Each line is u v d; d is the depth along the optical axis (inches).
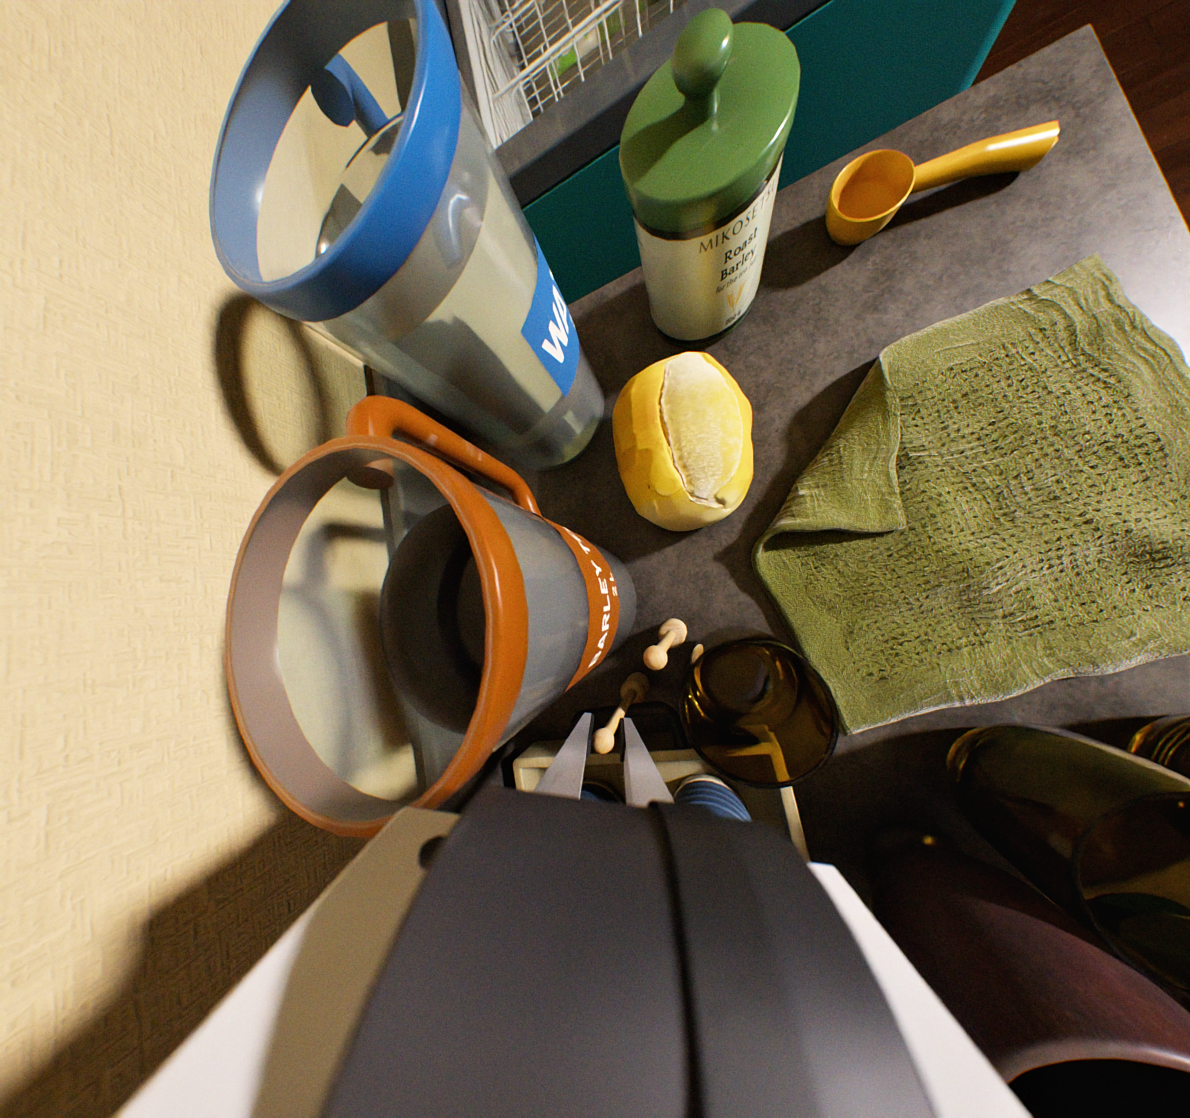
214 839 5.59
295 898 6.36
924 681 7.81
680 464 8.04
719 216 6.67
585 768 10.61
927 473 8.04
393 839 2.45
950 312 8.26
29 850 4.16
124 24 6.93
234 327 7.57
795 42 10.86
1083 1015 4.00
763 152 5.91
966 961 4.92
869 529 8.13
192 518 6.21
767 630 9.32
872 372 8.01
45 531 4.76
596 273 16.97
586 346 11.62
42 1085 3.93
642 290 11.01
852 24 10.73
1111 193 7.40
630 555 10.75
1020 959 4.66
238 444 7.14
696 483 8.04
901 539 8.18
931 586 7.82
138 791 5.00
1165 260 7.08
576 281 17.17
